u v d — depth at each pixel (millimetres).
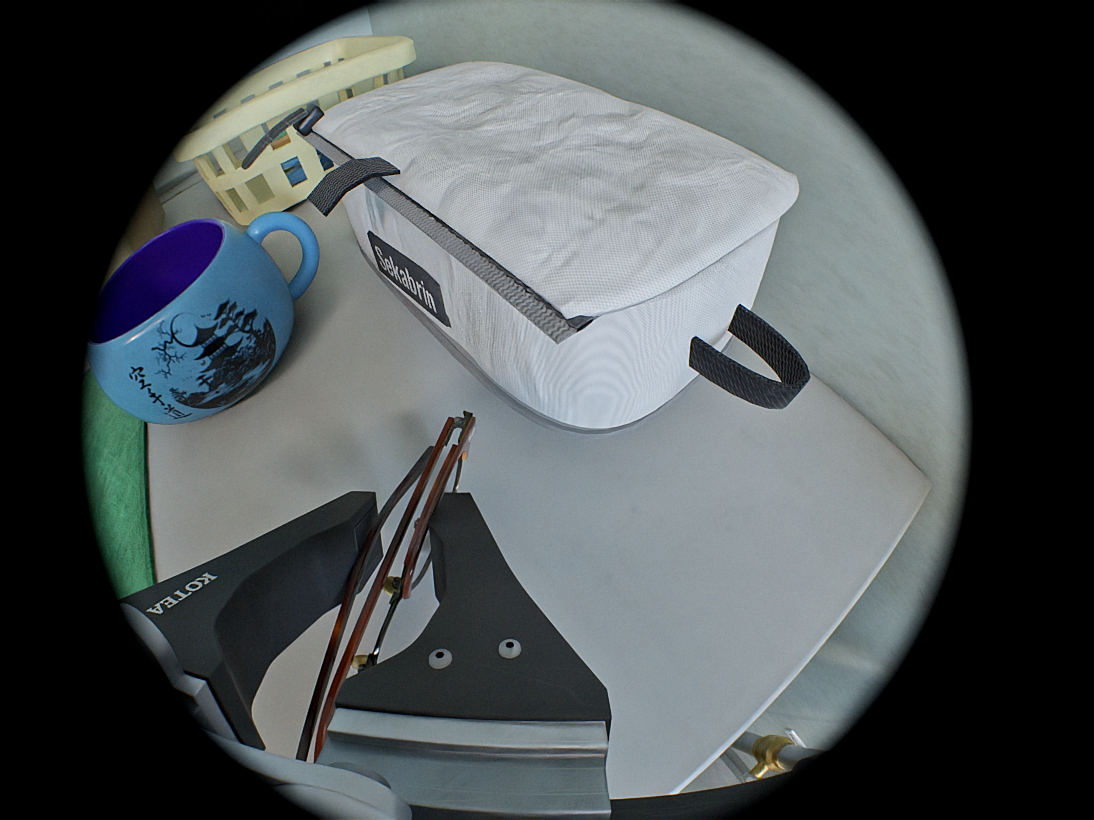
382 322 213
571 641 129
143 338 132
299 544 97
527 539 148
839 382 176
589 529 149
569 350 117
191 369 148
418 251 150
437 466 166
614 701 119
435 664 61
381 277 207
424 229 120
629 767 108
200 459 173
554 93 149
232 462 171
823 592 131
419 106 156
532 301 100
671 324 112
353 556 112
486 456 167
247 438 178
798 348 187
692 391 180
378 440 174
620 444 167
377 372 194
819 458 159
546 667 61
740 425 169
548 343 118
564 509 154
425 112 153
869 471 154
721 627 128
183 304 139
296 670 126
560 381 128
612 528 149
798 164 139
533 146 126
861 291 146
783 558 139
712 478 157
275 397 189
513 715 52
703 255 101
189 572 80
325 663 98
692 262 99
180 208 318
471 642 66
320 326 214
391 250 164
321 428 178
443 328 175
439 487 116
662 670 123
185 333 141
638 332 108
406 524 116
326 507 117
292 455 172
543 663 62
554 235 100
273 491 163
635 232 100
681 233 102
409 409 182
